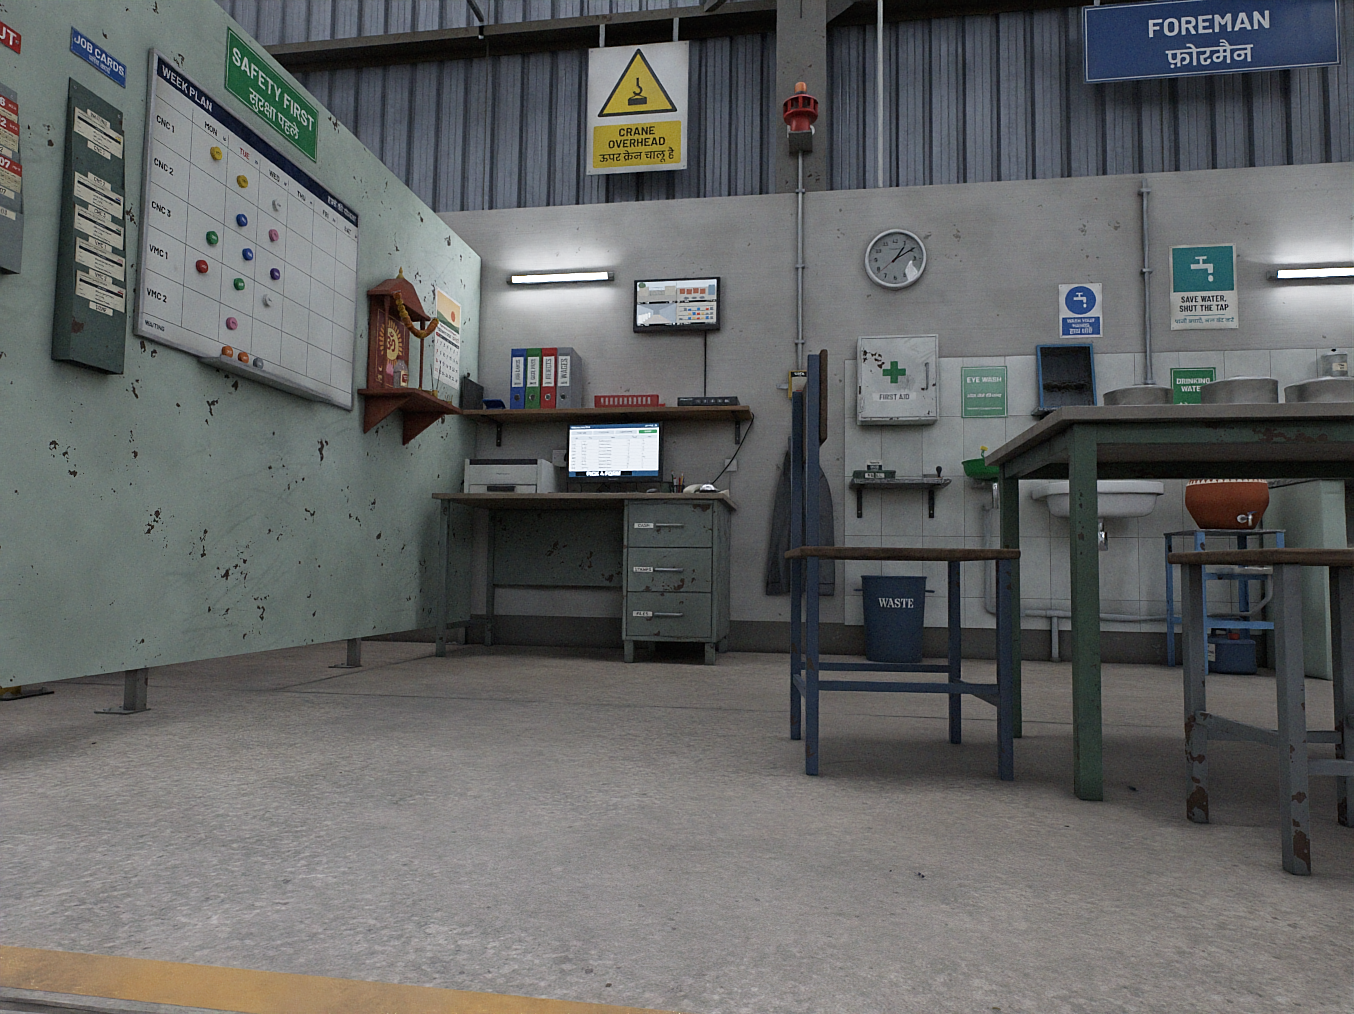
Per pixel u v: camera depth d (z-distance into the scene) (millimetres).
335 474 3279
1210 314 4118
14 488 1954
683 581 3748
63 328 2047
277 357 2898
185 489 2490
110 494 2223
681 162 5126
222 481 2647
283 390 2944
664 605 3754
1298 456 1999
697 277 4469
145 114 2335
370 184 3531
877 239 4357
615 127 5208
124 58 2263
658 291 4495
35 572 2008
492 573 4523
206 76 2570
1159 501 4091
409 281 3879
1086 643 1571
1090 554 1581
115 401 2238
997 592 1731
